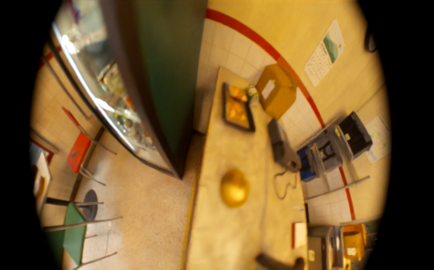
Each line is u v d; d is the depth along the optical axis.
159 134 0.272
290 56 0.372
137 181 0.822
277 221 0.198
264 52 0.438
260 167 0.274
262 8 0.249
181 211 0.863
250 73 0.585
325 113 0.479
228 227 0.170
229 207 0.192
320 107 0.479
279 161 0.284
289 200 0.246
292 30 0.253
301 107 0.602
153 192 0.847
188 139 1.024
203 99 0.875
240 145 0.289
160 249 0.599
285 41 0.323
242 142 0.298
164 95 0.245
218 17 0.354
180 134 0.584
